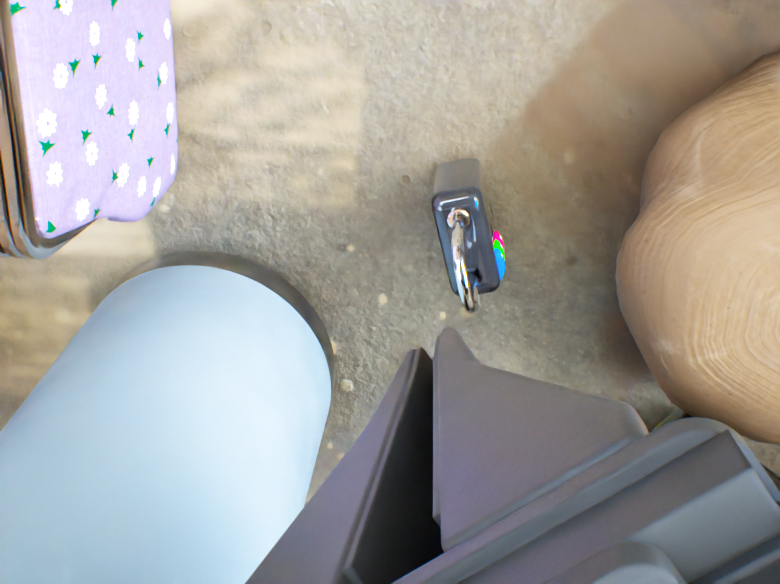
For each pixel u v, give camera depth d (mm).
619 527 76
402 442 132
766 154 236
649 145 290
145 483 208
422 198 304
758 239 233
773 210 232
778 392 248
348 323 325
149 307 274
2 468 212
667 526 74
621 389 326
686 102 284
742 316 240
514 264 311
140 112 262
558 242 306
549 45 281
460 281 246
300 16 284
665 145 260
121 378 239
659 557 70
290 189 307
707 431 80
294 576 106
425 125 294
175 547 198
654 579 69
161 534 199
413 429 138
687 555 74
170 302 276
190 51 291
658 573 69
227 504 219
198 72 294
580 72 283
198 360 252
